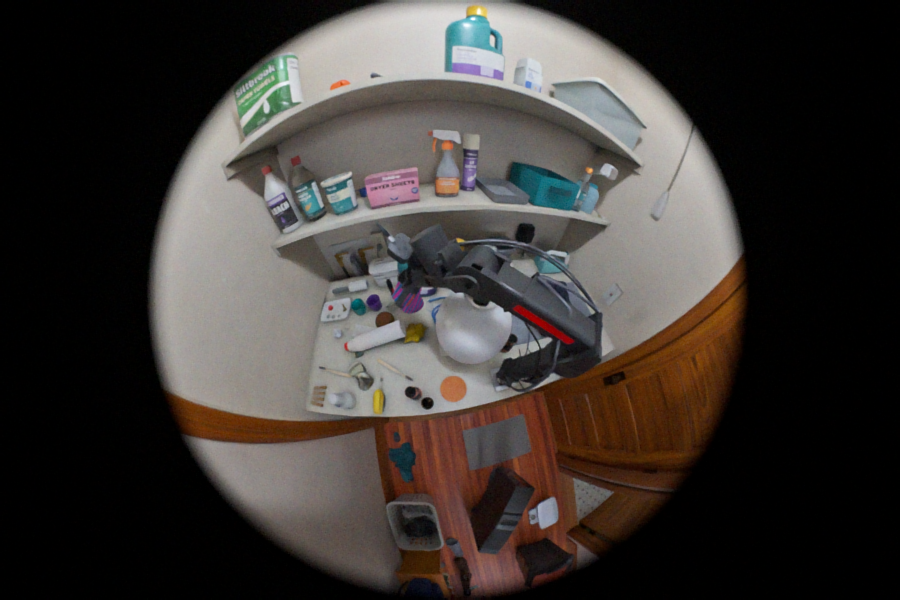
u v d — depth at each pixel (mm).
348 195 410
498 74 169
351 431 622
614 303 617
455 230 849
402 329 622
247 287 287
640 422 333
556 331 214
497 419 1213
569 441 840
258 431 162
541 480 791
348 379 549
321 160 409
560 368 244
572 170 572
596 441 581
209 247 129
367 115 330
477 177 577
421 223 781
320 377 536
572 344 210
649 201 300
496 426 1173
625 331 544
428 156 520
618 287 571
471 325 374
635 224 413
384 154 477
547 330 225
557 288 766
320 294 744
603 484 337
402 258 293
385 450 1004
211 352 125
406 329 671
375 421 930
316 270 717
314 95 183
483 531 388
